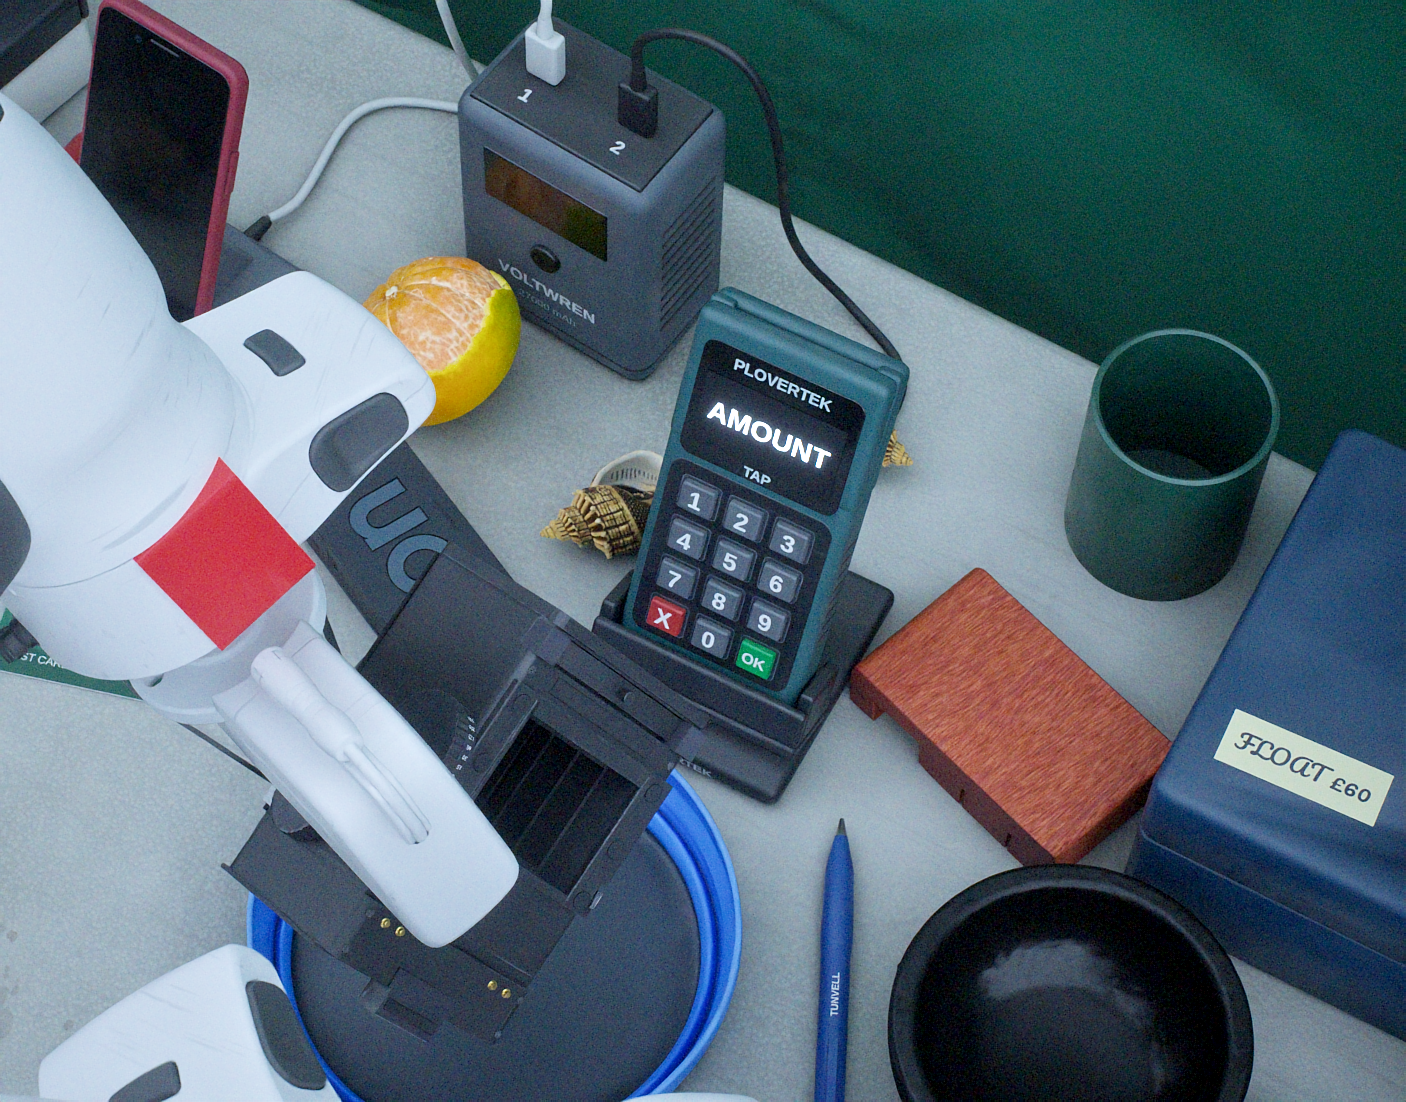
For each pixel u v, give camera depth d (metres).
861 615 1.247
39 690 1.247
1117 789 1.189
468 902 0.901
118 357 0.811
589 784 1.038
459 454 1.304
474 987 1.011
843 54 1.508
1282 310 1.467
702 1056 1.133
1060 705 1.208
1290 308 1.463
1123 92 1.422
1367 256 1.412
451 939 0.905
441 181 1.380
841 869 1.188
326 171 1.384
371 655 1.033
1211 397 1.254
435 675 1.005
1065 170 1.481
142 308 0.820
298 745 0.882
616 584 1.270
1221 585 1.265
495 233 1.297
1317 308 1.454
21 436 0.803
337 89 1.408
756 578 1.177
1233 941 1.166
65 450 0.812
